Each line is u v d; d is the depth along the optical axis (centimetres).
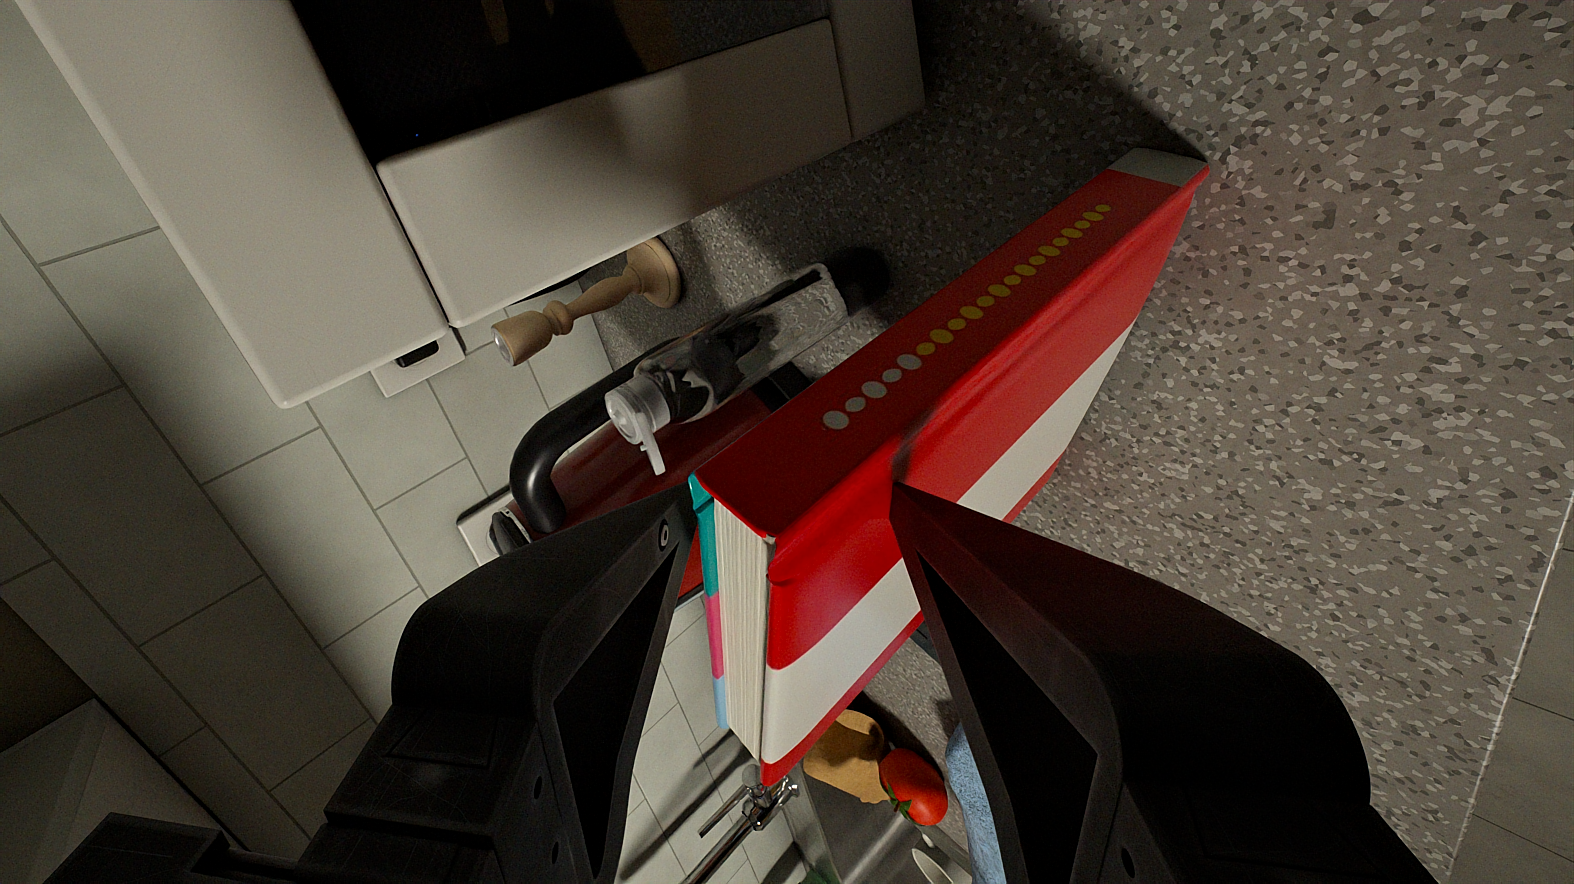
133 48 11.1
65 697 47.6
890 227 30.2
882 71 22.5
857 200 31.1
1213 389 22.2
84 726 45.4
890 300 32.4
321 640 57.0
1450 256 16.3
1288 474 21.6
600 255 17.2
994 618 8.2
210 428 49.6
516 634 7.1
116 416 46.2
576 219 16.6
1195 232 20.5
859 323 35.1
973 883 47.4
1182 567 26.3
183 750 52.1
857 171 30.3
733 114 19.0
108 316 45.1
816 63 20.6
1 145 40.7
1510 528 17.7
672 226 18.4
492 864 5.8
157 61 11.3
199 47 11.6
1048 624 6.7
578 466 39.5
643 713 10.5
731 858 97.0
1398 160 16.2
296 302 13.2
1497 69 14.4
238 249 12.5
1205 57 18.3
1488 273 15.9
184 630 50.8
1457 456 17.9
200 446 49.5
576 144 16.2
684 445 39.2
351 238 13.6
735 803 84.1
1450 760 21.6
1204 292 21.0
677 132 17.9
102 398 45.6
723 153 19.0
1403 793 23.4
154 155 11.5
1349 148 16.8
